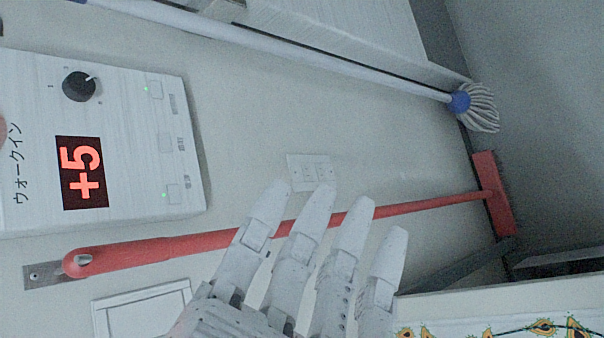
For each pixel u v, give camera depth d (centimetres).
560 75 123.0
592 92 117.5
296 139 74.4
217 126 61.9
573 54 120.5
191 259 51.9
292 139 73.6
